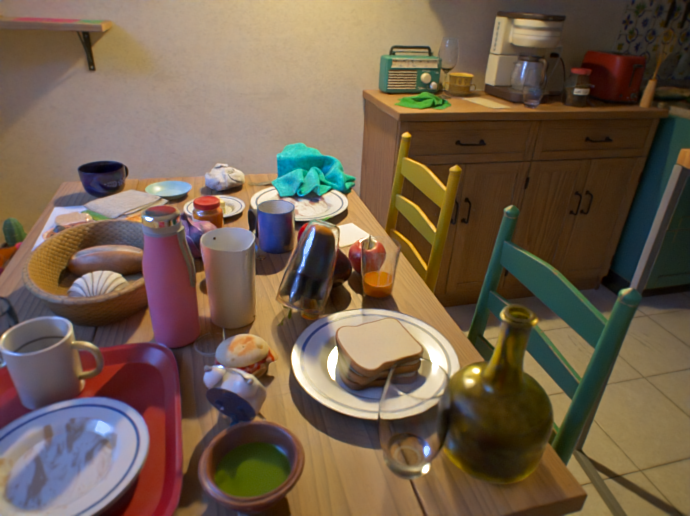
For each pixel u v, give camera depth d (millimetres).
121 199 1224
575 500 578
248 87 1966
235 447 577
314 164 1438
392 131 1835
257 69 1944
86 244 977
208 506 542
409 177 1411
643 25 2317
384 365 703
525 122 1900
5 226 1447
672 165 2095
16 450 570
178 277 718
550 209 2142
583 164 2070
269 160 2127
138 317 841
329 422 657
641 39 2349
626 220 2354
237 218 1221
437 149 1857
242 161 2097
